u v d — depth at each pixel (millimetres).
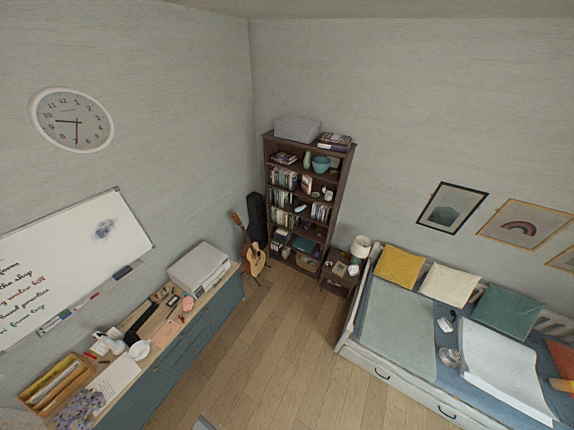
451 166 1554
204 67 1487
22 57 799
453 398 1600
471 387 1530
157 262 1715
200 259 1851
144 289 1692
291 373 2015
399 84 1428
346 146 1600
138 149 1289
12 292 995
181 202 1722
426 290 2048
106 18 966
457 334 1817
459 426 1736
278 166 2008
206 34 1416
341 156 1623
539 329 1895
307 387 1936
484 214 1628
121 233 1362
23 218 952
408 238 2095
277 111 2006
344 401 1868
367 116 1642
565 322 1734
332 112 1757
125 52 1071
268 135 1856
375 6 984
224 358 2089
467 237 1797
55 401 1182
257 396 1870
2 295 967
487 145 1382
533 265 1662
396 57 1356
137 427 1545
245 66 1824
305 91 1768
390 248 2153
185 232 1876
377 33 1334
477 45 1157
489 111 1284
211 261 1839
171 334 1536
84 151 1031
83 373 1275
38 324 1130
